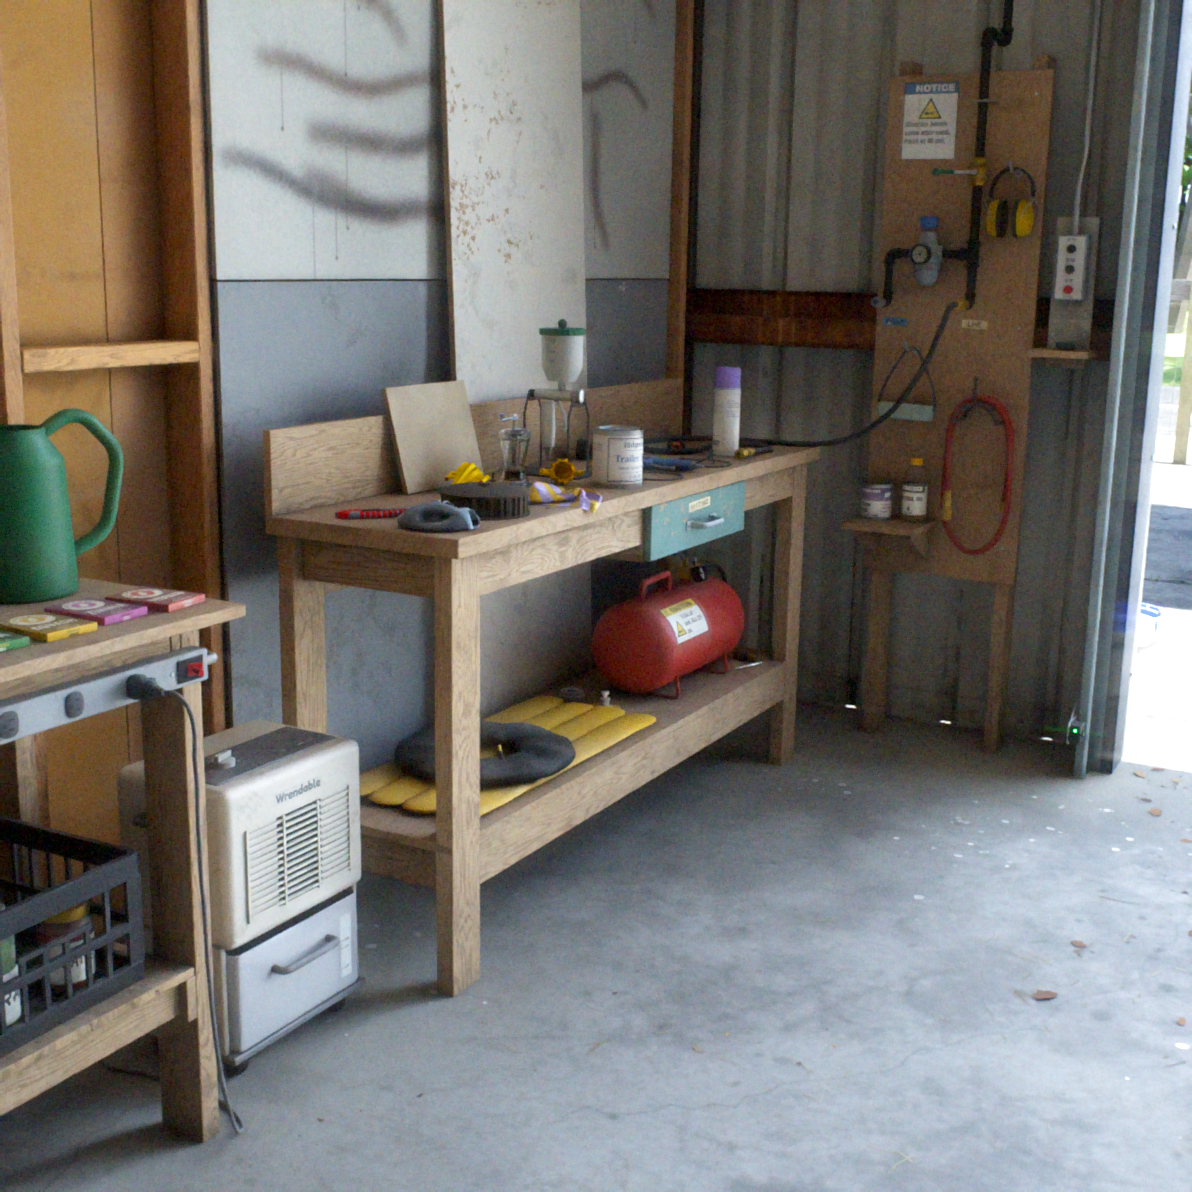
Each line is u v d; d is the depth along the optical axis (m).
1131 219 3.786
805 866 3.482
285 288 2.975
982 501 4.177
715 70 4.556
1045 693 4.424
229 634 2.957
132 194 2.739
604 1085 2.541
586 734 3.393
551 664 3.889
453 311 3.391
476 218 3.437
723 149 4.592
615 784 3.313
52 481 2.174
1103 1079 2.585
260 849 2.478
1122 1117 2.469
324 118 3.012
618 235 4.095
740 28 4.494
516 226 3.582
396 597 3.417
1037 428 4.273
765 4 4.443
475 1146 2.359
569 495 3.023
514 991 2.863
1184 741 4.455
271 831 2.493
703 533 3.506
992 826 3.751
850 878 3.418
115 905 2.914
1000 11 4.146
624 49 4.004
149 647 2.128
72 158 2.613
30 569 2.163
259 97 2.847
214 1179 2.263
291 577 2.848
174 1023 2.336
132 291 2.766
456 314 3.400
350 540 2.735
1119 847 3.627
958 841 3.649
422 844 2.805
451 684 2.706
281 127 2.908
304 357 3.048
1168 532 8.019
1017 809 3.872
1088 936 3.140
